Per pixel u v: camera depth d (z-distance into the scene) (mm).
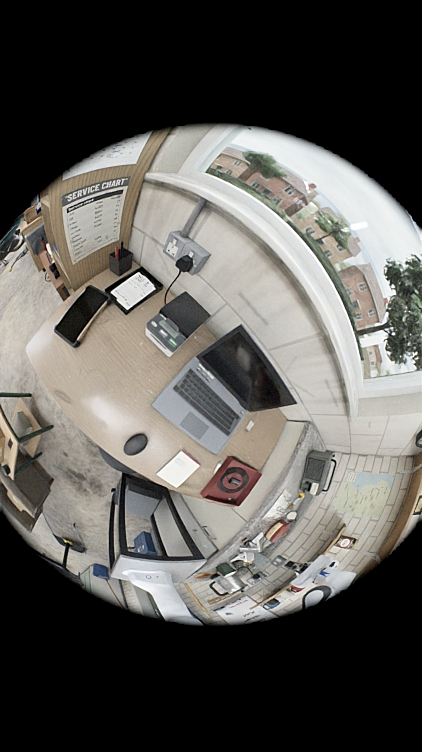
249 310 417
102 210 115
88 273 322
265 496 518
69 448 667
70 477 584
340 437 584
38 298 505
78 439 737
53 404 651
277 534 386
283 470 575
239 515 502
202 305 516
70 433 705
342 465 610
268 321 408
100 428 349
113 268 372
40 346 239
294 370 494
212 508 633
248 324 467
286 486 520
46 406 603
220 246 281
